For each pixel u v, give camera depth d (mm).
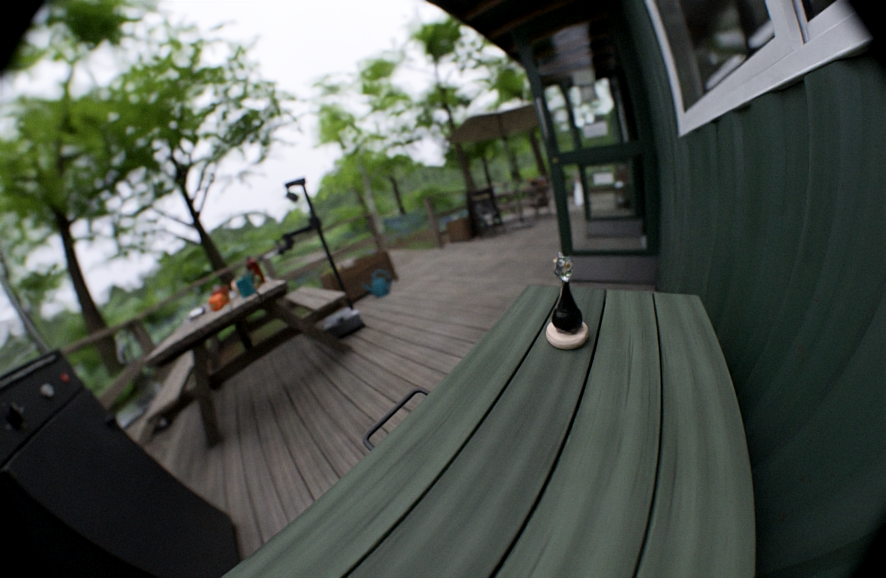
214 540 342
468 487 224
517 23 1148
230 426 1098
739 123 189
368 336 1847
